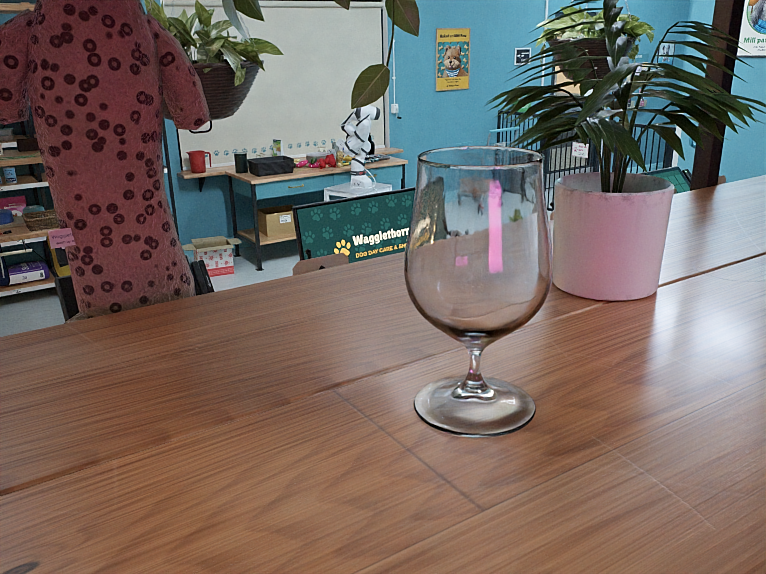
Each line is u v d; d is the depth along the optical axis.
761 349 0.459
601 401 0.398
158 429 0.380
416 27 0.625
